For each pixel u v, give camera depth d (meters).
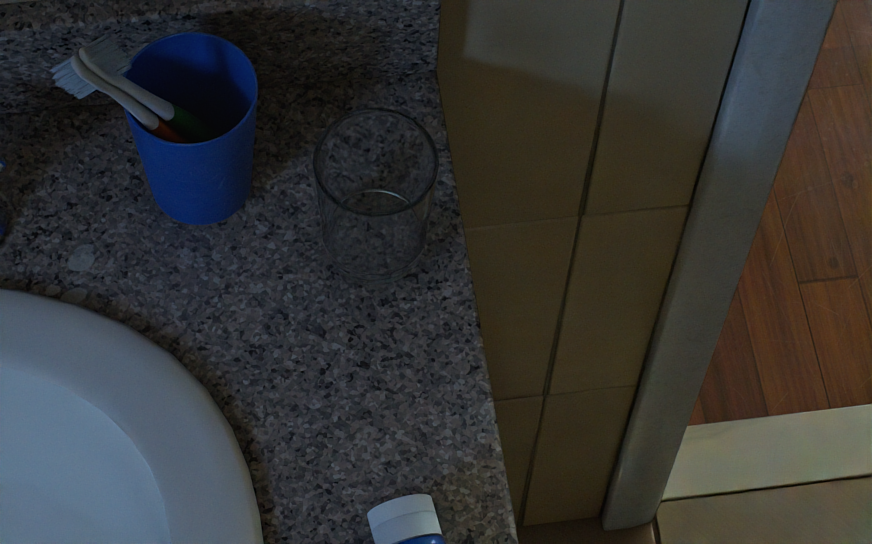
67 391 1.114
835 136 2.218
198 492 1.084
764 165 1.403
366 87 1.223
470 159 1.364
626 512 1.955
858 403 2.066
